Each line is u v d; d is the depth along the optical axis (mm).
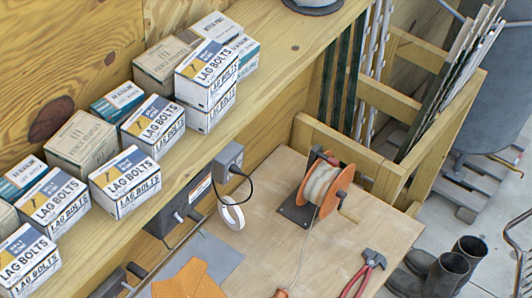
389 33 2700
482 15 1973
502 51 2795
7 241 1220
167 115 1384
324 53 2398
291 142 2614
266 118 2293
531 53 2768
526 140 3649
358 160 2450
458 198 3439
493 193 3471
